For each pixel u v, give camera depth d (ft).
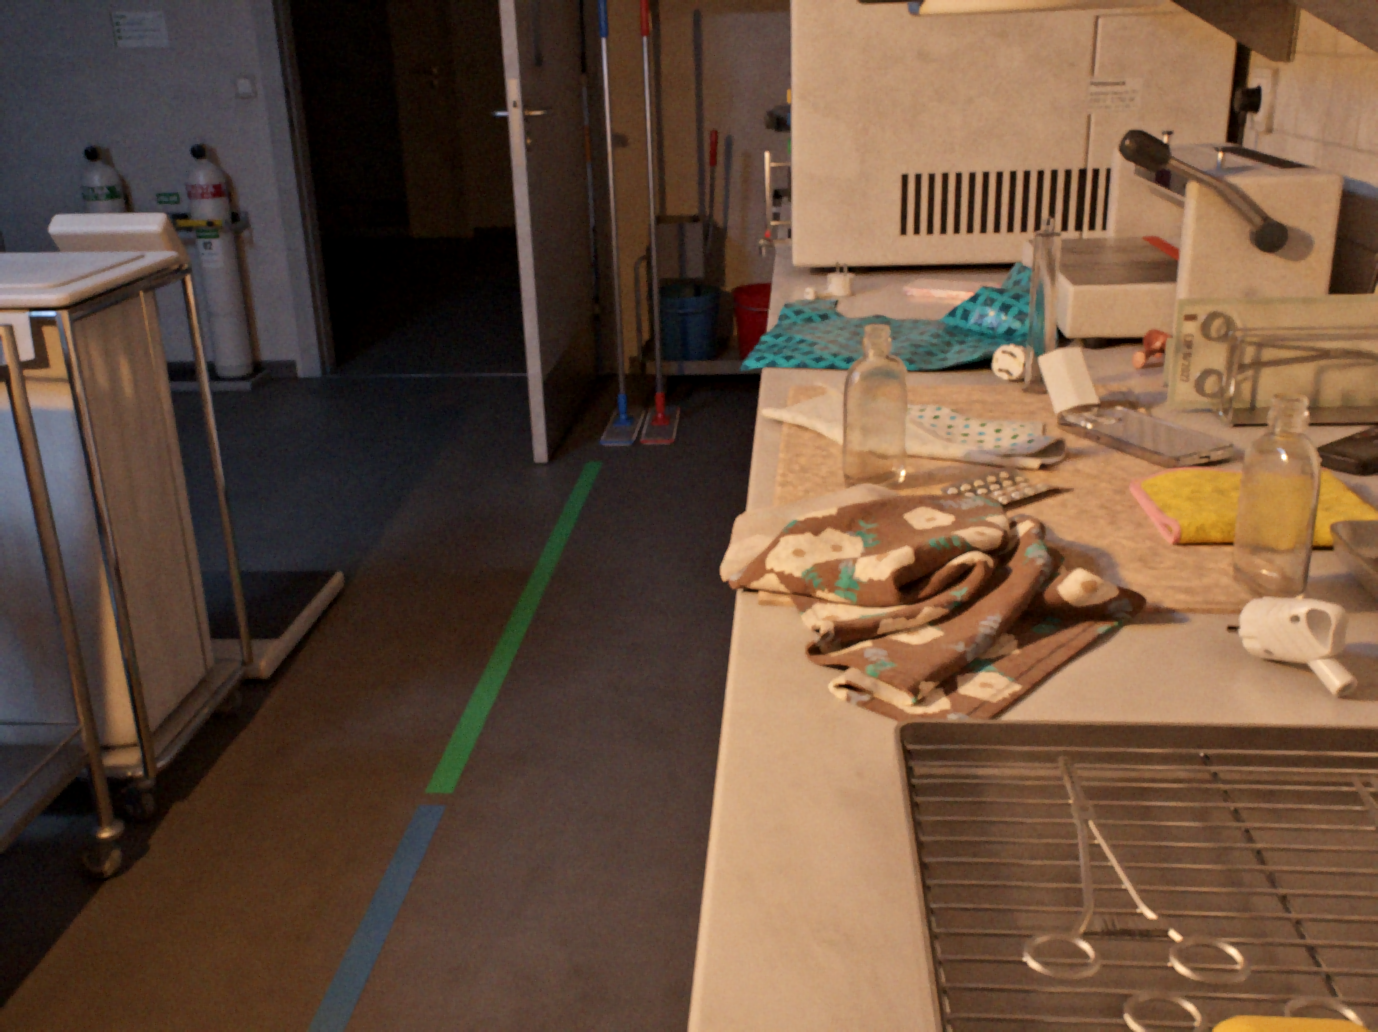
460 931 6.601
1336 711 2.417
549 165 13.818
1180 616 2.811
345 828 7.491
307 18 27.683
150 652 7.694
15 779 6.585
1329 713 2.411
